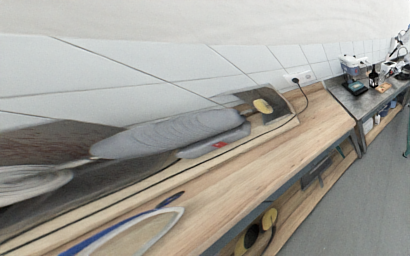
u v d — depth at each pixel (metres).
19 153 0.413
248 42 0.541
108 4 0.400
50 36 0.392
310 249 0.787
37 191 0.375
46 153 0.426
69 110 0.440
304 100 0.784
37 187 0.378
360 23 0.933
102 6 0.398
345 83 0.973
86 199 0.409
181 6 0.439
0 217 0.395
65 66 0.411
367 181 1.035
